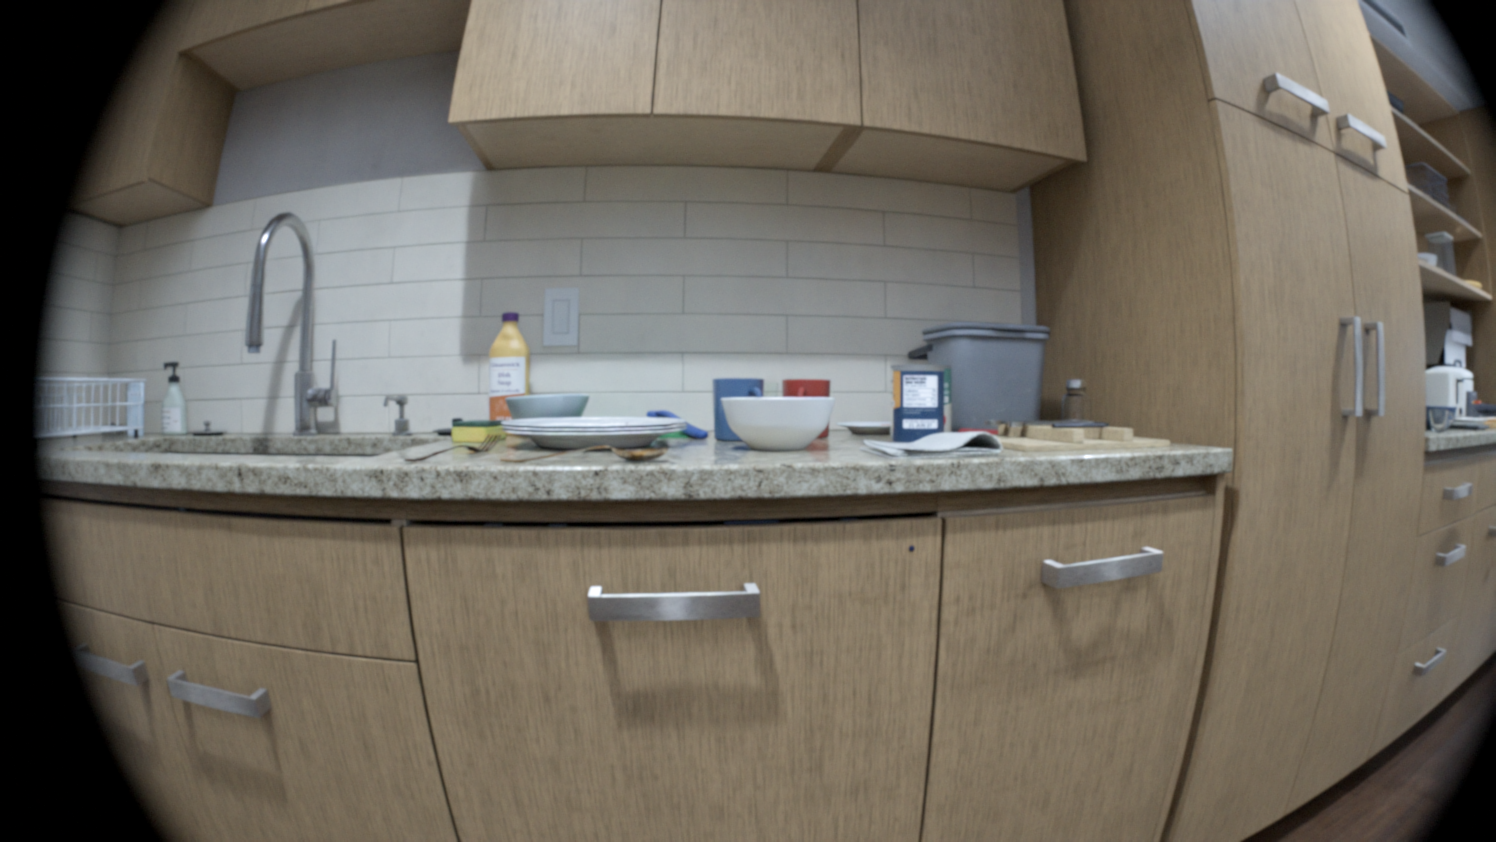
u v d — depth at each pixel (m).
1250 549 0.878
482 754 0.670
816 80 1.061
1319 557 0.924
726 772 0.728
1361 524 0.955
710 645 0.719
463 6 1.027
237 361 1.125
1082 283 1.291
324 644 0.628
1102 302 1.226
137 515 0.559
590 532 0.690
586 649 0.693
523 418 1.071
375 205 1.185
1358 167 0.938
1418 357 0.997
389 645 0.646
